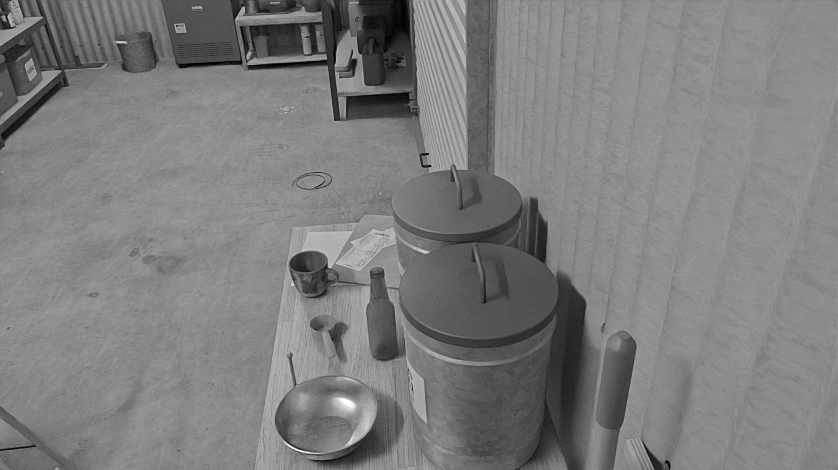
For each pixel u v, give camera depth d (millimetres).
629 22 733
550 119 1115
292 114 4467
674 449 727
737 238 531
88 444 2161
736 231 530
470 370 917
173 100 4777
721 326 573
